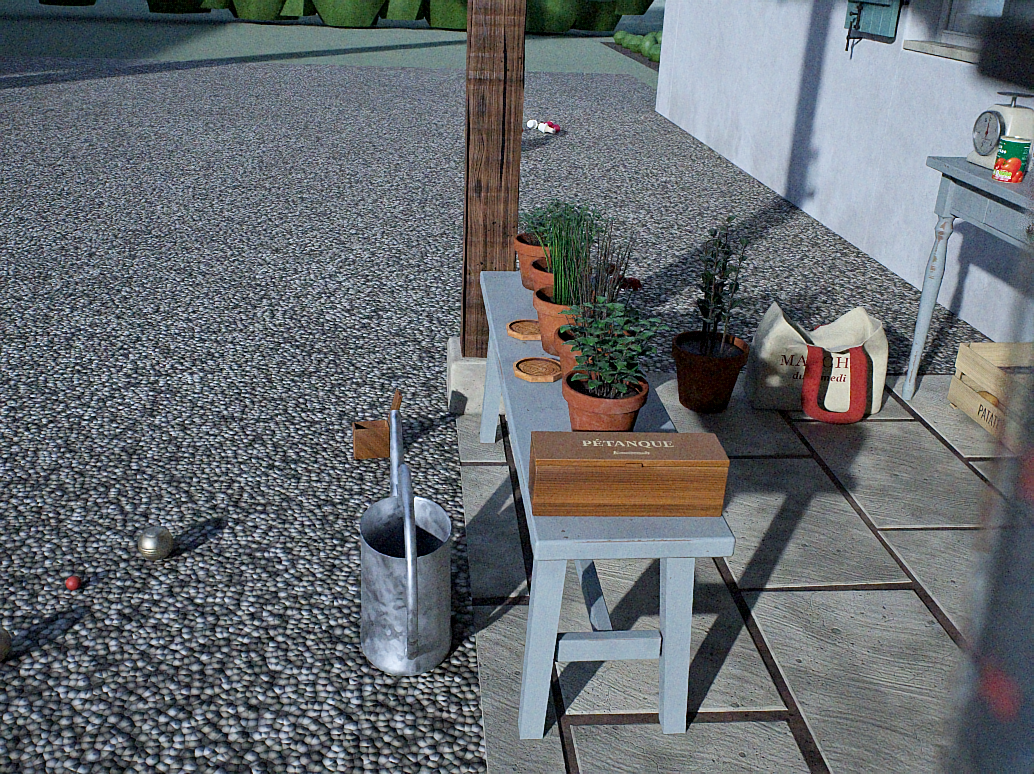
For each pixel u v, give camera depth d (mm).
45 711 1677
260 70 10152
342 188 5374
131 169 5605
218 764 1587
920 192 4104
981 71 84
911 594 2097
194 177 5479
